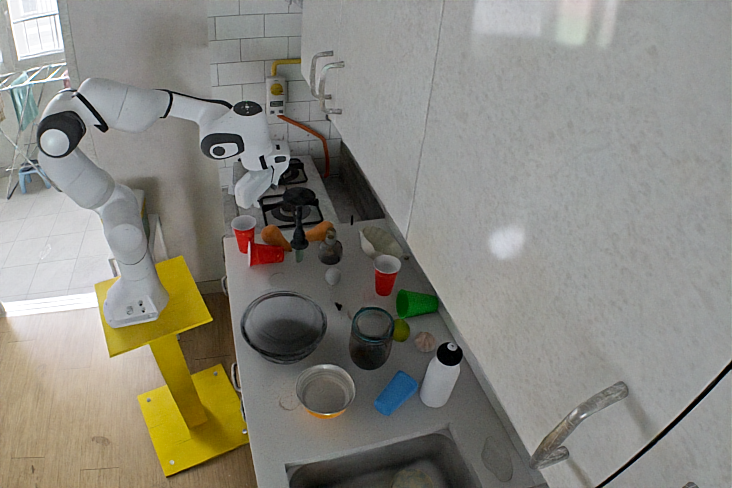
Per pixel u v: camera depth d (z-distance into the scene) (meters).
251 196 1.155
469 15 0.363
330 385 1.014
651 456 0.217
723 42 0.151
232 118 0.992
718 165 0.169
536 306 0.333
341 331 1.163
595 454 0.268
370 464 0.979
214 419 1.765
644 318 0.226
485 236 0.398
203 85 1.705
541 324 0.328
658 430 0.213
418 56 0.477
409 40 0.492
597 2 0.223
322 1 0.857
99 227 2.784
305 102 1.887
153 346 1.348
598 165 0.252
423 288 1.319
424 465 1.048
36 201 2.979
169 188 1.942
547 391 0.325
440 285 0.503
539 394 0.335
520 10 0.296
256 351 1.085
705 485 0.174
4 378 1.730
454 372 0.917
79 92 0.811
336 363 1.077
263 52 1.690
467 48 0.377
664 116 0.197
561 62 0.267
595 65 0.238
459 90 0.405
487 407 0.992
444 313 1.207
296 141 1.993
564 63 0.265
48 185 3.121
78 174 0.919
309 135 1.994
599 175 0.253
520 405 0.363
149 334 1.192
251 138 1.029
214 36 1.585
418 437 0.958
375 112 0.640
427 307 1.196
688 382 0.194
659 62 0.192
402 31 0.506
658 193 0.209
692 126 0.180
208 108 1.055
